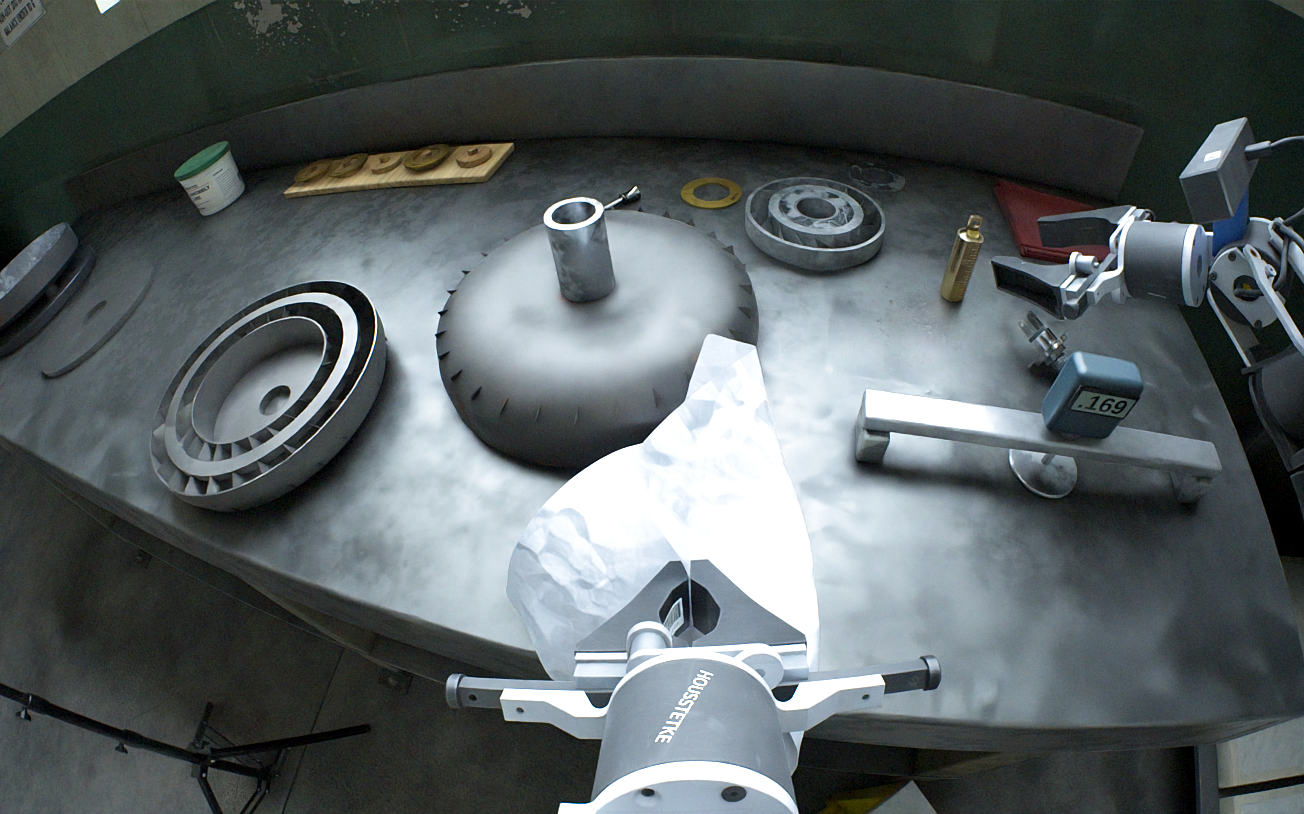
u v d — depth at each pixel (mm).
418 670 999
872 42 577
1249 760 610
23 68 705
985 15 503
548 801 1004
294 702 1139
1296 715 220
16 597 1307
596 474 330
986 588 329
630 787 117
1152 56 450
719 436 320
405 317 545
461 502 406
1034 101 552
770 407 436
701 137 728
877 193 619
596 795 126
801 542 297
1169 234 269
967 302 494
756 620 211
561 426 388
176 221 840
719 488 310
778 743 141
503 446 422
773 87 646
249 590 1117
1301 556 857
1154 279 284
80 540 1460
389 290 578
